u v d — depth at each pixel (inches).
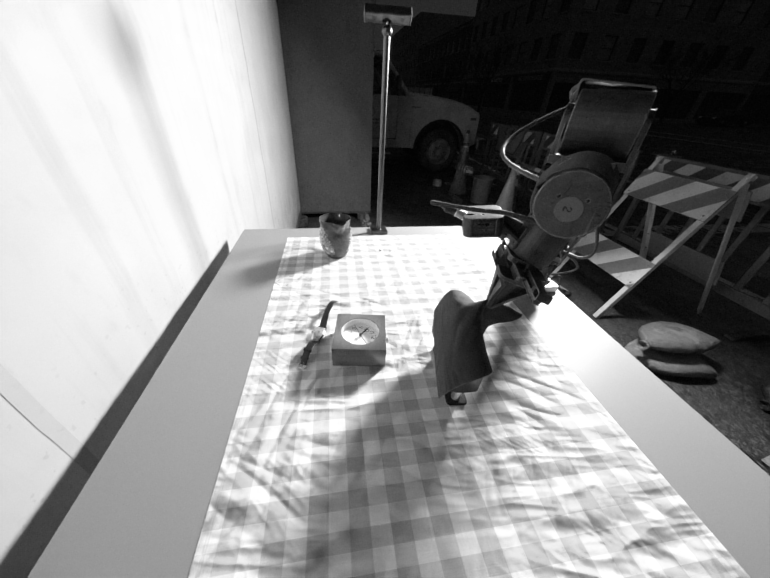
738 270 114.65
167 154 27.30
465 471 15.72
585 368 22.25
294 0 96.09
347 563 12.46
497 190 199.54
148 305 23.60
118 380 20.18
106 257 19.46
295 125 116.15
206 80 37.02
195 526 13.30
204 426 17.20
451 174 225.84
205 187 35.01
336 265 33.66
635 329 81.61
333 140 121.17
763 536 13.93
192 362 21.10
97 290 18.62
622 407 19.52
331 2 97.65
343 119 117.40
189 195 31.07
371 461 15.94
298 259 34.46
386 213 151.78
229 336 23.45
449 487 15.04
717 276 80.03
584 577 12.42
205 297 27.59
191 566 12.18
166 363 20.93
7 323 13.62
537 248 13.61
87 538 12.80
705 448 17.41
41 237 15.30
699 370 65.07
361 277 31.71
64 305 16.41
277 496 14.39
